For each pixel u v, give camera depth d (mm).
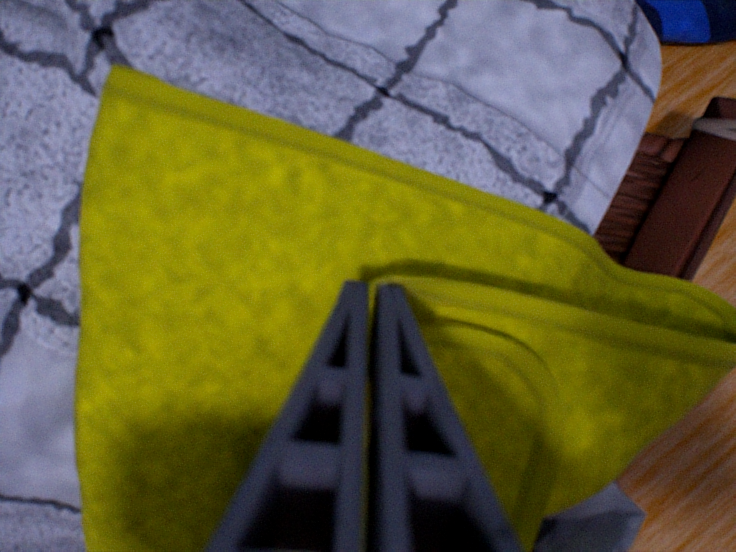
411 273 125
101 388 124
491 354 114
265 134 116
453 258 128
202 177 114
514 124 143
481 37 152
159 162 112
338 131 130
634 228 175
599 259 145
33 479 134
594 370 117
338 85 139
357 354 86
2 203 127
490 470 120
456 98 146
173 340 124
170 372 127
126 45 115
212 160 114
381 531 62
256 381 129
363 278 122
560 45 150
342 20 157
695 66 233
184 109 110
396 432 73
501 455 119
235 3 142
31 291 127
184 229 116
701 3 218
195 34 123
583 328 116
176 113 110
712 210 162
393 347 89
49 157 129
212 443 135
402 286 109
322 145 122
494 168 138
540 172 141
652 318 148
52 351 128
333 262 121
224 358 127
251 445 136
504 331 117
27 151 128
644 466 211
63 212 129
